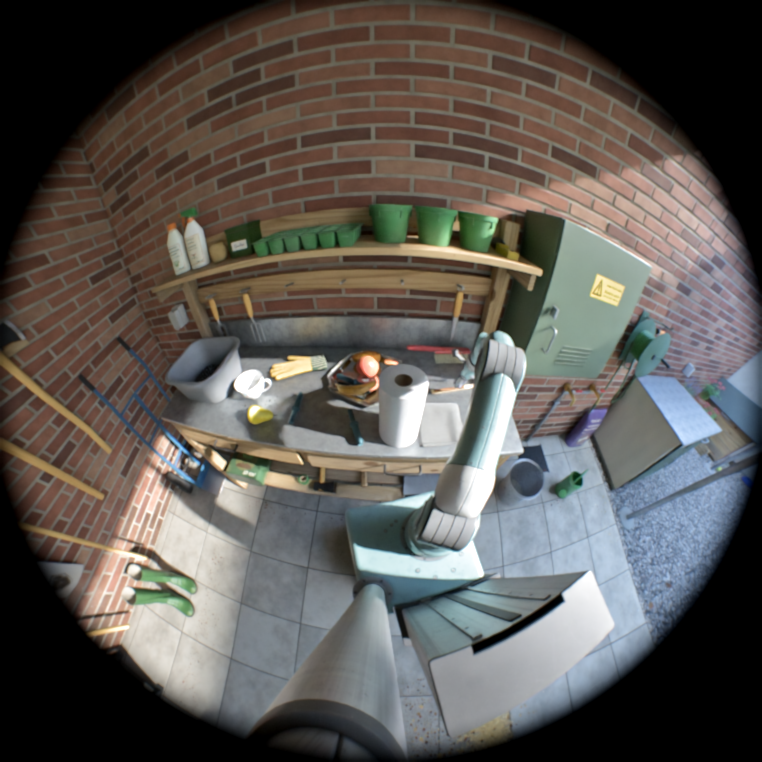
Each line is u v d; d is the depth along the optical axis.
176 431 1.332
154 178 0.435
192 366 0.881
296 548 1.063
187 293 0.828
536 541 0.981
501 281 0.750
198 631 0.469
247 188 0.585
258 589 0.805
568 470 1.326
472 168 0.524
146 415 1.025
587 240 0.413
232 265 0.583
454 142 0.461
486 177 0.535
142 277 0.789
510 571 0.871
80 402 0.497
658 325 0.719
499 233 0.657
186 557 0.823
